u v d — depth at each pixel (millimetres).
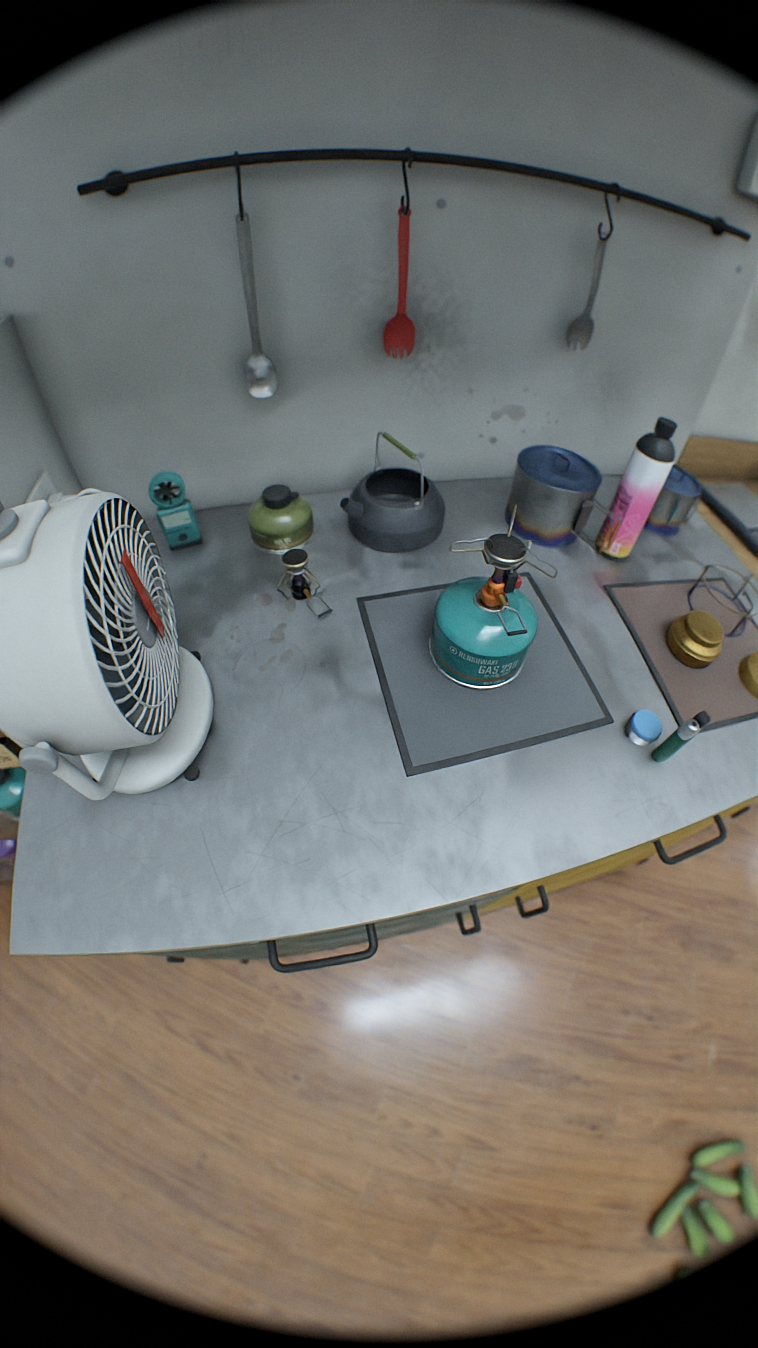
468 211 395
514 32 225
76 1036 823
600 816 404
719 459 766
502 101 290
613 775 429
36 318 373
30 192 264
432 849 386
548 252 443
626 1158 694
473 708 468
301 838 387
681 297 498
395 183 359
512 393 607
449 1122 782
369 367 541
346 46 230
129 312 408
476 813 406
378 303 474
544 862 380
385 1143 749
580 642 528
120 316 408
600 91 275
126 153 270
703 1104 751
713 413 689
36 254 318
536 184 371
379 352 526
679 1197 590
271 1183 672
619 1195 636
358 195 365
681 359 584
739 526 673
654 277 473
